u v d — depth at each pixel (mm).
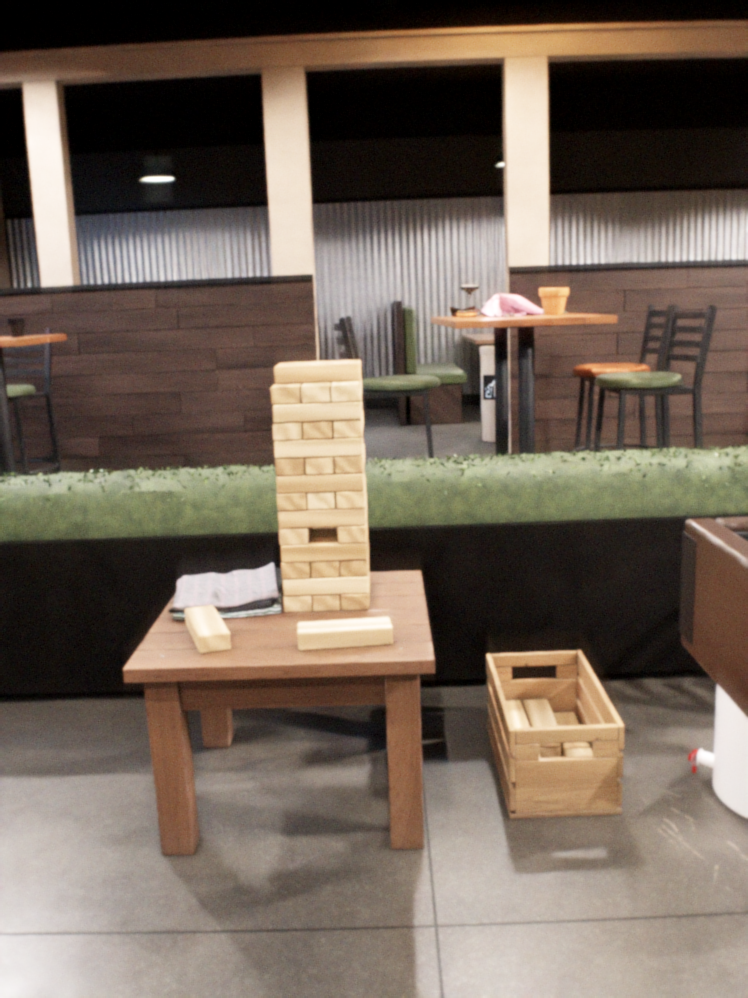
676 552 2639
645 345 5027
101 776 2291
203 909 1761
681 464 2657
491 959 1594
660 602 2670
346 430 2038
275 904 1770
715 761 2074
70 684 2724
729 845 1893
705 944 1602
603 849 1903
